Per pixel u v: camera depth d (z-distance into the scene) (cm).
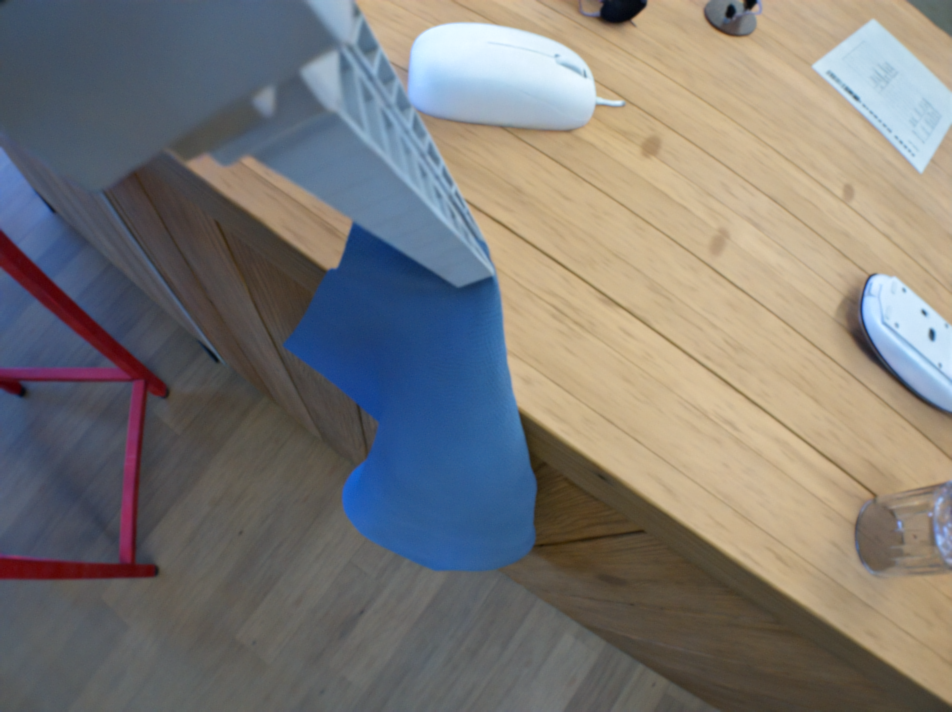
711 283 30.5
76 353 107.2
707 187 33.2
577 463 27.1
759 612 30.2
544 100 30.6
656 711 97.7
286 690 90.8
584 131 33.3
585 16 37.9
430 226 14.9
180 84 6.7
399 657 96.2
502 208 30.3
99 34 5.7
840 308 31.5
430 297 22.6
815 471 27.2
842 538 26.0
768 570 24.9
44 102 6.3
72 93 6.3
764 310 30.5
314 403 67.5
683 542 27.0
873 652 23.9
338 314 31.0
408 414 28.5
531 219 30.3
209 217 34.3
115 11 5.5
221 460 104.6
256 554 99.2
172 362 110.1
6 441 97.8
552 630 101.7
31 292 61.6
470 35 30.0
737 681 53.5
